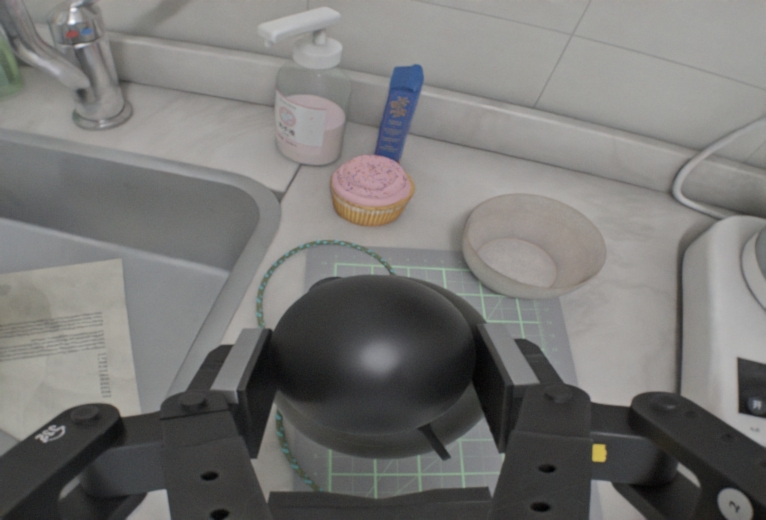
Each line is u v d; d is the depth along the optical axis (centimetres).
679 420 9.4
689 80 42.5
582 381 38.6
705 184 50.4
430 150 51.5
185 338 51.9
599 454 9.9
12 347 48.2
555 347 39.7
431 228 45.5
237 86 50.5
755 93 41.9
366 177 40.7
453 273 42.6
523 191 49.8
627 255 46.8
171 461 7.7
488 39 43.2
